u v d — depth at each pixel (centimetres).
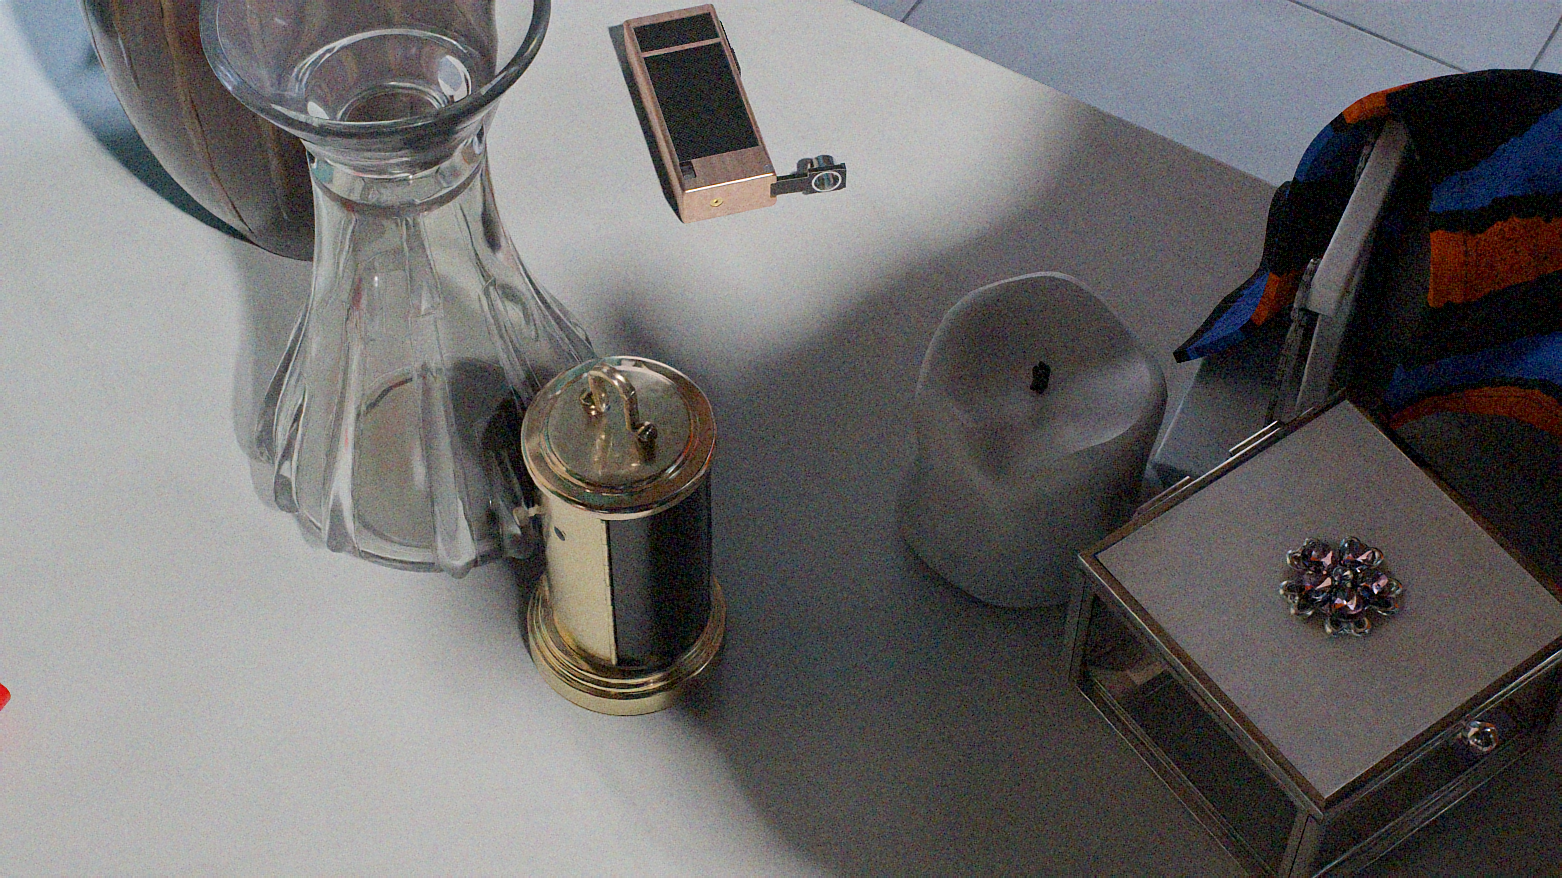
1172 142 96.3
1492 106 79.6
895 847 80.5
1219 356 89.9
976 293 82.7
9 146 95.9
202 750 82.3
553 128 96.5
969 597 85.5
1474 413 88.0
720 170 93.3
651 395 77.3
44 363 90.5
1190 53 203.4
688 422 76.7
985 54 203.2
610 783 81.7
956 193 94.9
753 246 93.5
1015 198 94.8
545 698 83.4
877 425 89.2
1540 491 87.9
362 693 83.4
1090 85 201.5
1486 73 80.0
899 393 90.0
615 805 81.3
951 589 85.6
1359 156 83.8
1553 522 87.2
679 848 80.5
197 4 80.1
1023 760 82.2
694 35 96.9
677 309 91.9
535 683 83.7
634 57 96.4
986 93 97.5
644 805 81.3
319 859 80.2
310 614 85.0
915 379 90.3
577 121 96.7
